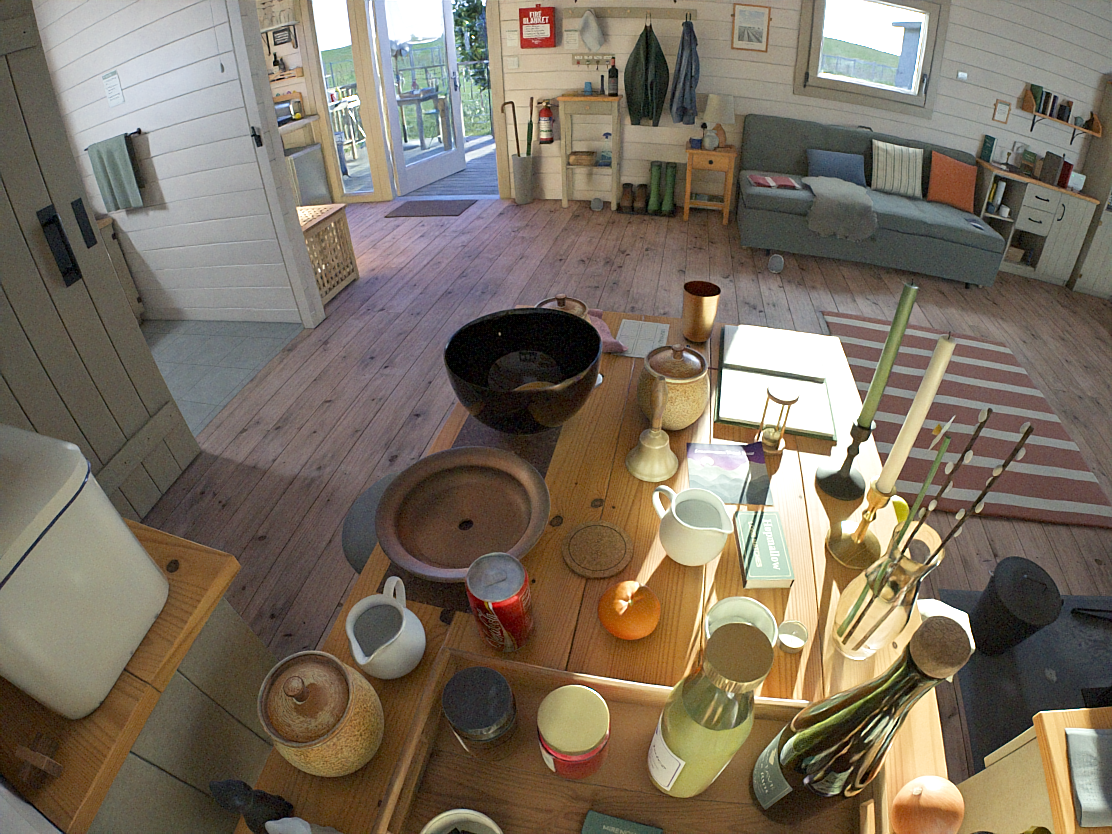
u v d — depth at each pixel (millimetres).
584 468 831
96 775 317
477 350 924
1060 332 2748
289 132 3992
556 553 710
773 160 3586
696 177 4021
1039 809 483
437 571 636
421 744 488
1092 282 3195
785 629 595
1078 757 476
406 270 3299
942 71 2974
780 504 763
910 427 548
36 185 1064
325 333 2712
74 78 1947
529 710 537
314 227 2686
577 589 666
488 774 482
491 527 731
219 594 498
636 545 717
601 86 3633
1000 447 1916
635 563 694
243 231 2490
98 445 1472
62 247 1212
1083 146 2901
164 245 2635
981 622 1231
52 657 318
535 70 3691
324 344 2624
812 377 990
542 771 485
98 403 1458
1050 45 2535
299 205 4270
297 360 2516
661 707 530
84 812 293
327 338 2669
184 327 2911
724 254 3398
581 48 3521
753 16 3107
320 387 2328
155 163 2277
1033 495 1697
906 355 2456
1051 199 2974
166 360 2609
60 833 266
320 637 1389
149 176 2336
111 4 1669
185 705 453
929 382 507
